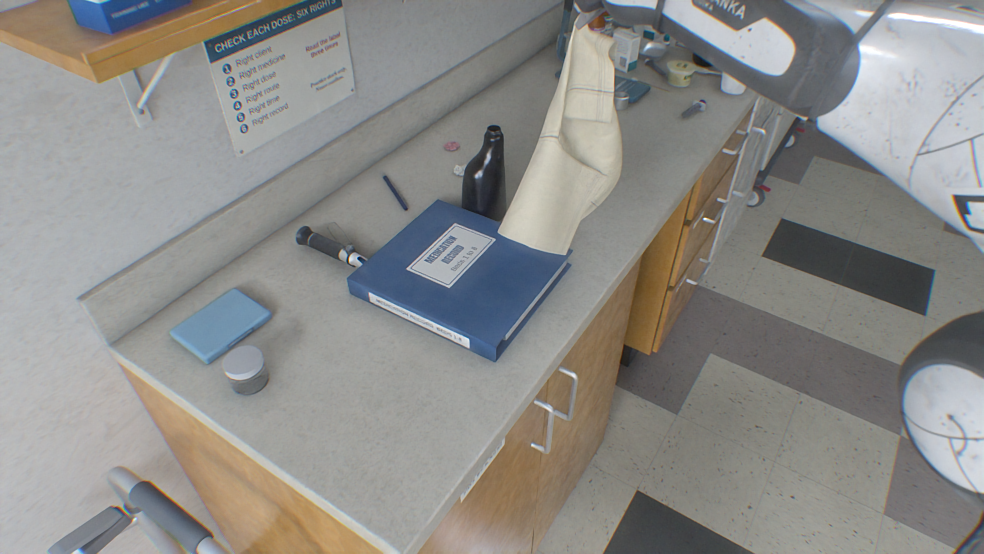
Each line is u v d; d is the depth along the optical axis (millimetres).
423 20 1399
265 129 1135
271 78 1104
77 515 1106
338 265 1162
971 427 309
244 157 1127
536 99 1642
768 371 2136
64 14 730
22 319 899
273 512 1041
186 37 703
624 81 1688
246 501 1110
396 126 1425
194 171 1051
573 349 1160
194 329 1018
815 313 2339
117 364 1063
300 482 843
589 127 902
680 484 1828
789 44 391
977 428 307
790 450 1912
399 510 815
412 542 785
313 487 837
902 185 394
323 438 892
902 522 1744
